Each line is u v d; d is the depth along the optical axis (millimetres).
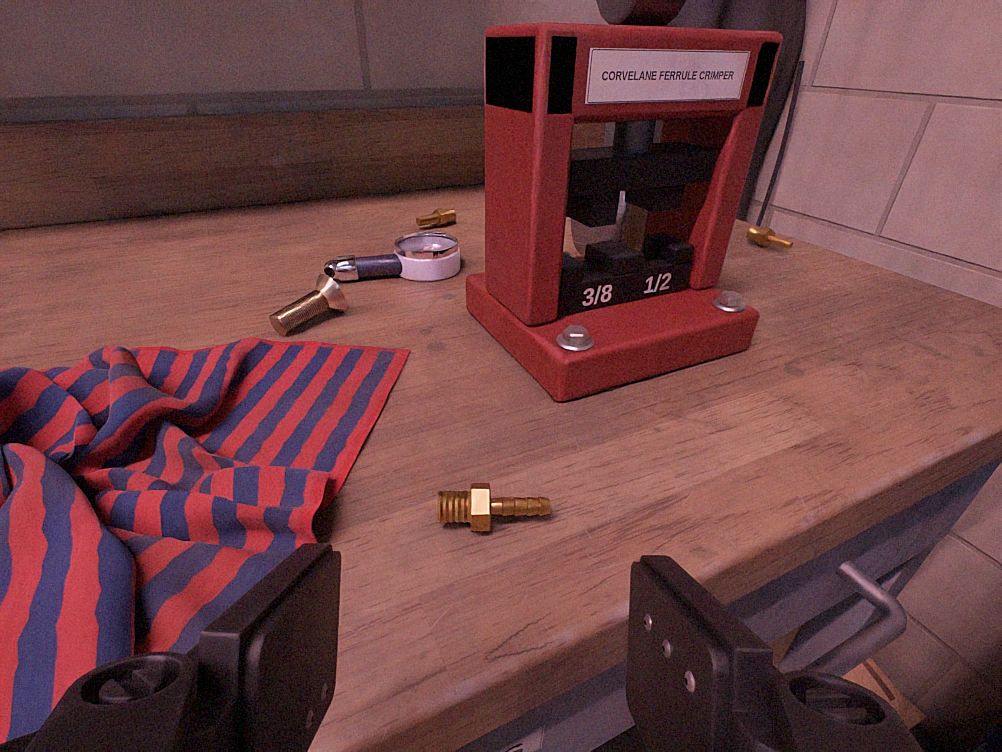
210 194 593
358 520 210
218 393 262
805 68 867
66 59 506
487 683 159
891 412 277
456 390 290
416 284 419
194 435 252
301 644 80
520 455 245
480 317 351
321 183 639
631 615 101
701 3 705
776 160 953
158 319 361
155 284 413
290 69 590
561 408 277
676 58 244
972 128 688
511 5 657
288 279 425
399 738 150
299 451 243
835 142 851
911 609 915
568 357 266
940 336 353
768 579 225
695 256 329
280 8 558
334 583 97
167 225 549
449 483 228
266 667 66
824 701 59
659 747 83
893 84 758
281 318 333
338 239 515
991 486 762
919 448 252
